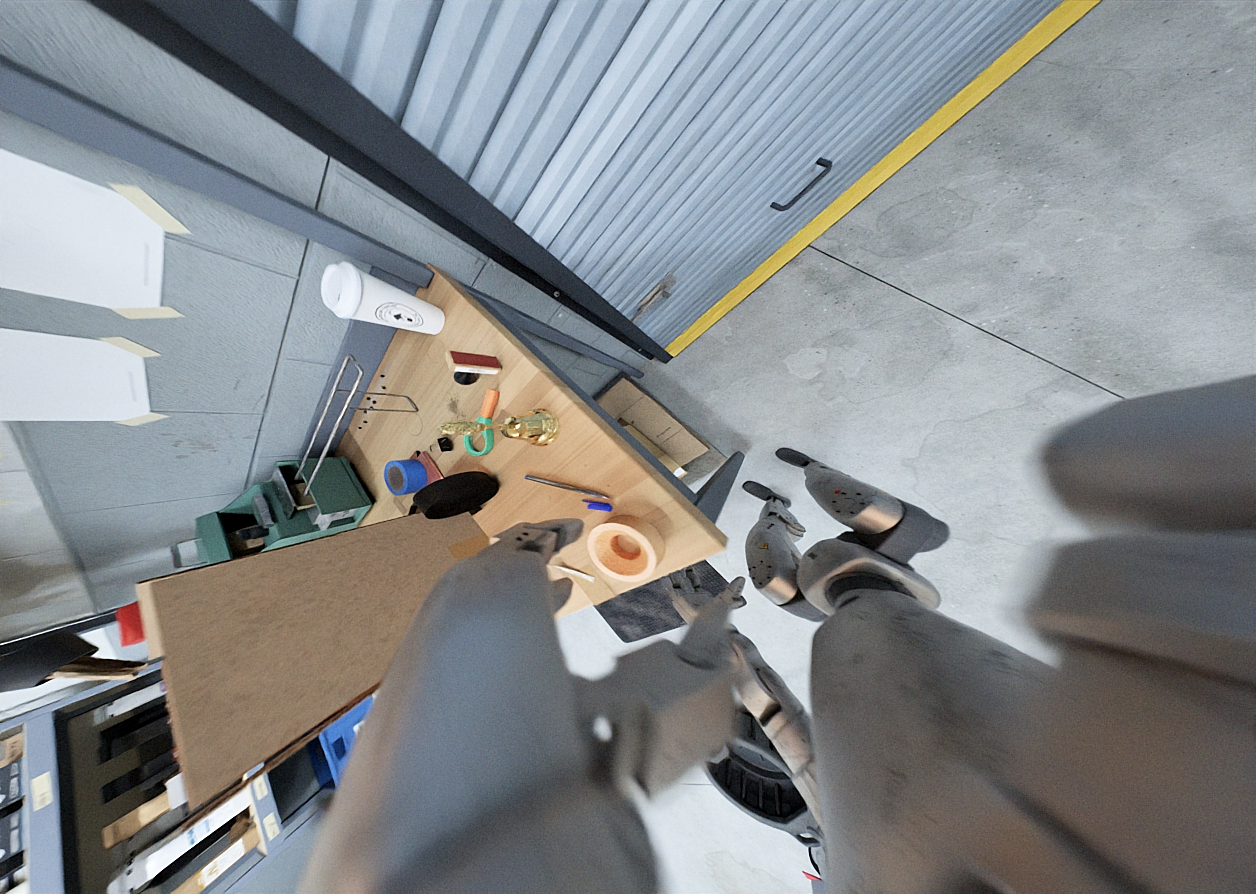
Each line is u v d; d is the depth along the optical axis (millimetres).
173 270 322
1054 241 697
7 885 854
